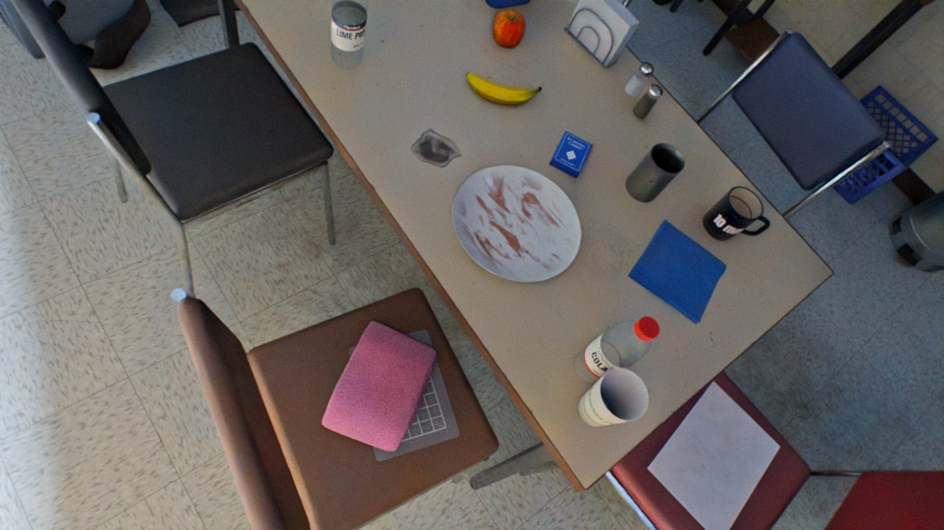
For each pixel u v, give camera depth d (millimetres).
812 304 2218
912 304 2352
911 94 2469
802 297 1225
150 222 1717
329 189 1552
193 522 1407
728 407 1372
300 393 1145
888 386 2130
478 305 1027
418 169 1128
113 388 1495
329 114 1135
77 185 1713
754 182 2446
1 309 1513
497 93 1232
